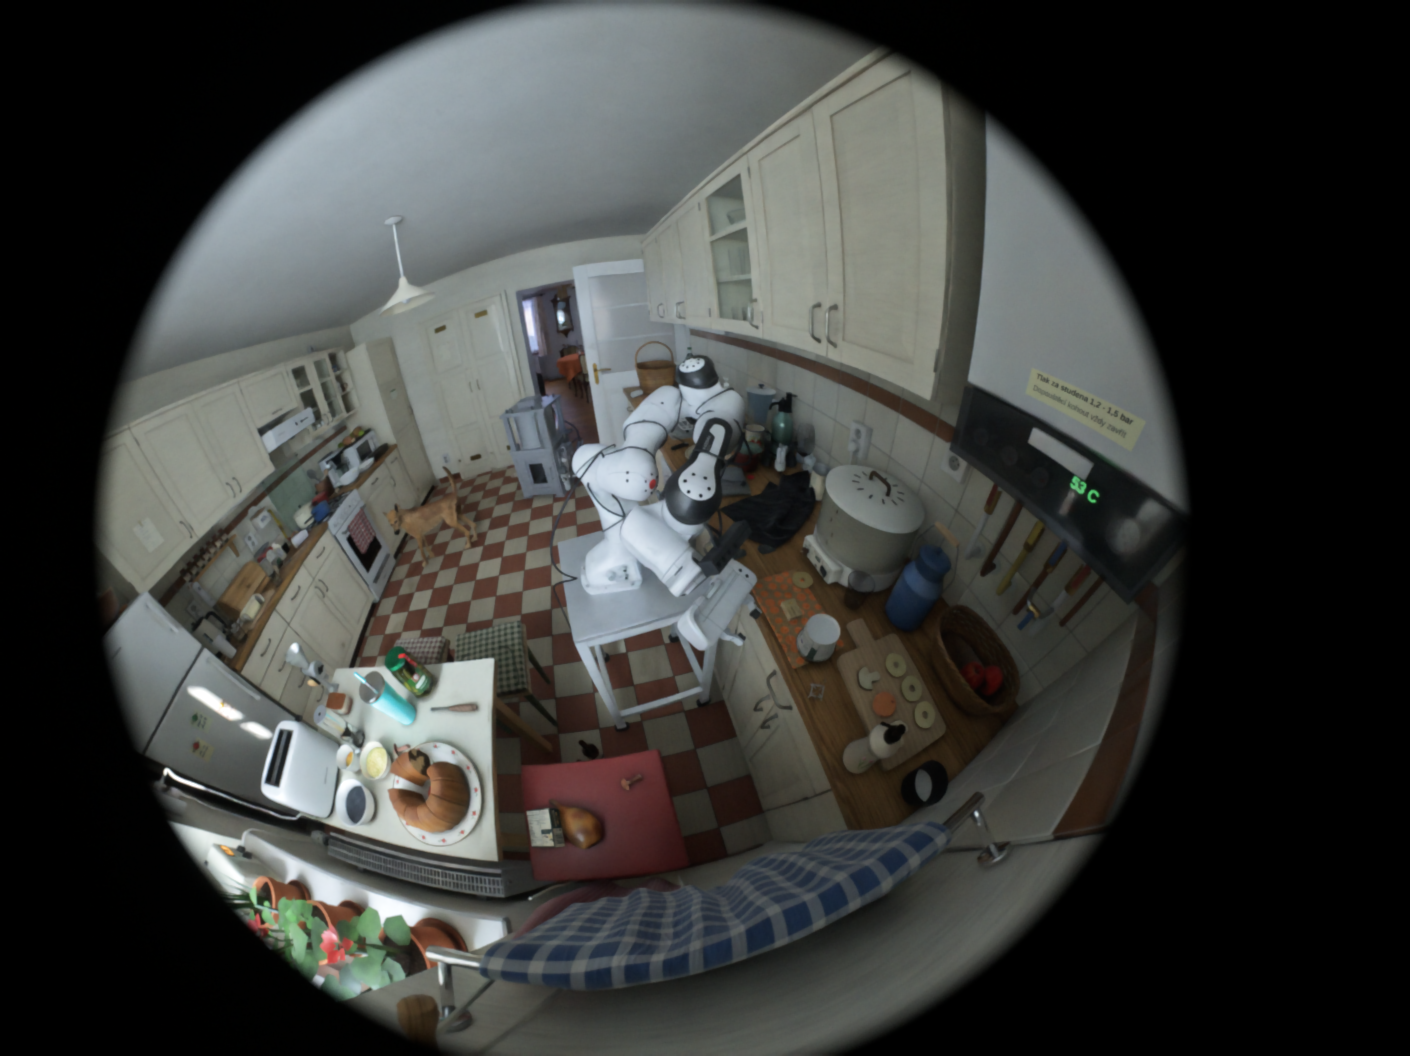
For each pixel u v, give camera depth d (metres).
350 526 1.766
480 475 3.639
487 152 0.525
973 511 0.530
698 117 0.471
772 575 0.851
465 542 2.623
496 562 2.376
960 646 0.536
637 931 0.141
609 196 1.270
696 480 0.557
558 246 2.297
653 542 0.609
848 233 0.368
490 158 0.572
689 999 0.078
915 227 0.228
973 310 0.265
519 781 1.159
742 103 0.362
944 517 0.641
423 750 0.609
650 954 0.102
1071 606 0.244
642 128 0.550
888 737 0.343
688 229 1.025
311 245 0.508
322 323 1.495
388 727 0.664
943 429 0.574
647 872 0.488
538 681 1.599
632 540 0.623
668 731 1.344
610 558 0.934
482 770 0.605
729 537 0.527
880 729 0.376
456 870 0.444
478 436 3.358
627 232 2.225
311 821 0.686
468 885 0.403
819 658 0.601
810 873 0.166
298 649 0.595
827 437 1.142
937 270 0.240
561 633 1.839
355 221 0.559
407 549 2.660
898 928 0.075
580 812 0.595
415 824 0.398
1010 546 0.418
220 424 0.666
